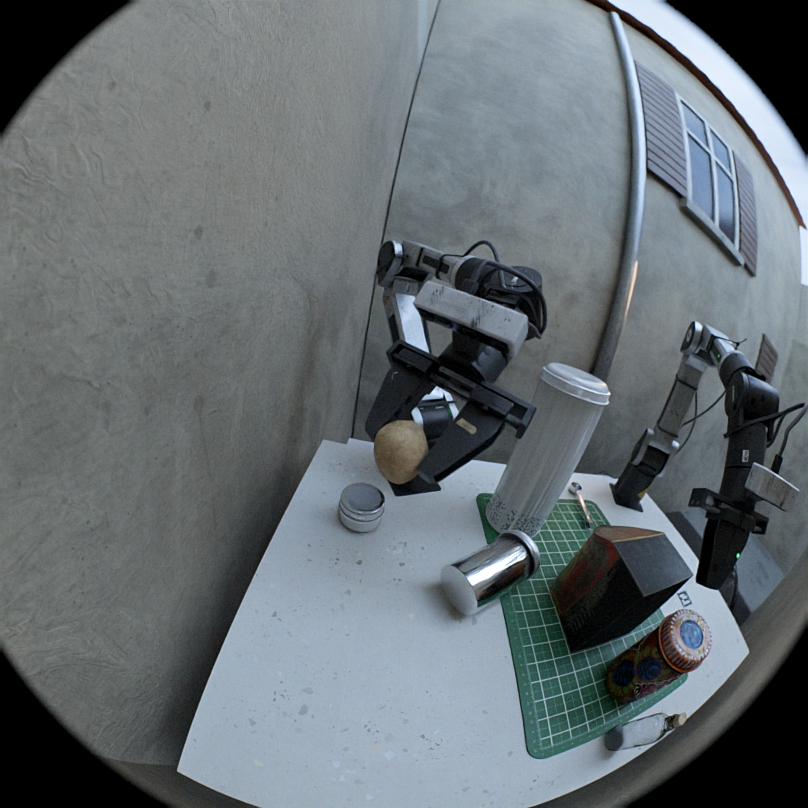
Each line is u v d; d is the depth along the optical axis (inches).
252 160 7.60
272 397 15.97
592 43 19.13
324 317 23.70
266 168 8.70
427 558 13.63
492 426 8.37
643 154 30.06
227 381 10.71
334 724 5.09
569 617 9.38
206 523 9.79
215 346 9.36
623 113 28.63
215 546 10.48
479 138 37.70
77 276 2.97
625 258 41.35
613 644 7.78
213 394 9.79
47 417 2.71
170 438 7.40
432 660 8.27
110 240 3.56
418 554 13.82
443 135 38.05
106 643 2.76
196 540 8.94
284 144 9.06
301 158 11.05
